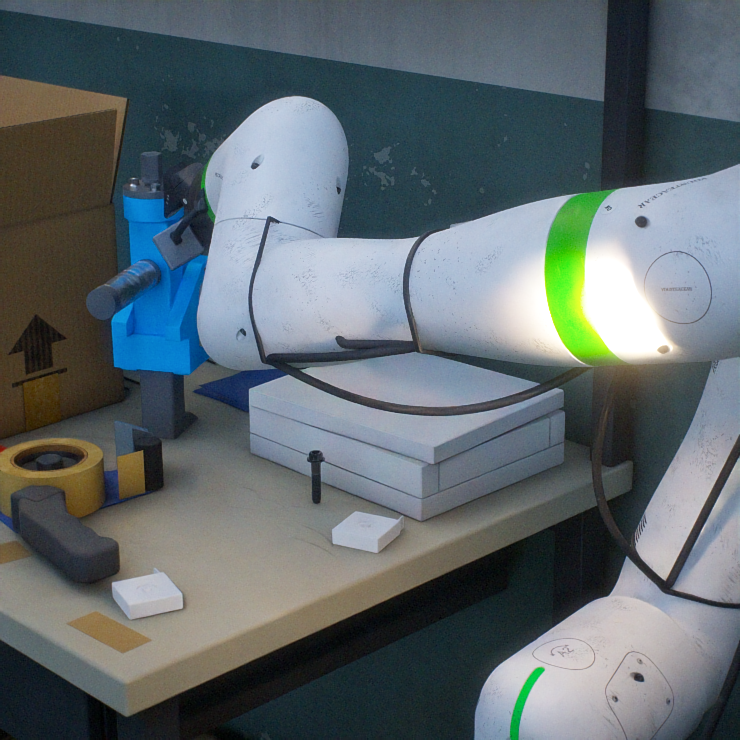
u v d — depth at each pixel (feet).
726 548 4.440
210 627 4.821
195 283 6.105
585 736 4.141
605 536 6.224
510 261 3.870
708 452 4.406
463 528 5.456
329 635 5.513
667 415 5.884
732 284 3.527
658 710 4.316
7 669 5.150
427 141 6.418
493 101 6.132
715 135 5.476
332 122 4.661
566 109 5.896
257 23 6.966
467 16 6.128
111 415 6.464
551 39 5.873
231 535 5.415
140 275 5.843
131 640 4.748
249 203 4.564
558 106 5.919
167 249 5.145
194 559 5.248
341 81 6.684
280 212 4.545
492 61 6.091
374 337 4.261
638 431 5.995
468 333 4.022
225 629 4.808
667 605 4.550
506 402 4.228
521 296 3.848
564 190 5.987
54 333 6.289
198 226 5.081
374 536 5.280
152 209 5.903
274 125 4.610
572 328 3.799
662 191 3.709
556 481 5.821
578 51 5.800
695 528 4.370
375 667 7.378
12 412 6.229
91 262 6.342
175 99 7.477
